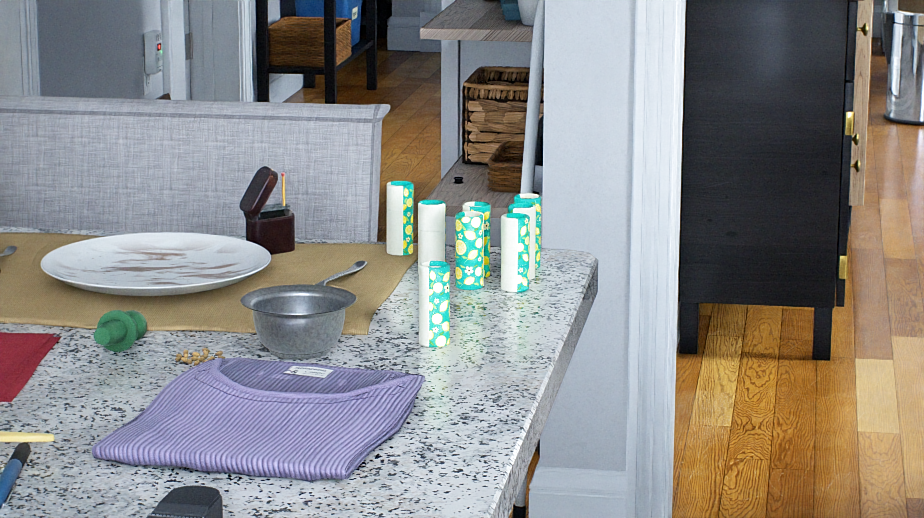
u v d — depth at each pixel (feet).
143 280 6.390
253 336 5.930
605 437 12.533
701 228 16.188
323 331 5.682
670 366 12.373
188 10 24.725
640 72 11.936
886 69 29.115
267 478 4.850
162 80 21.906
